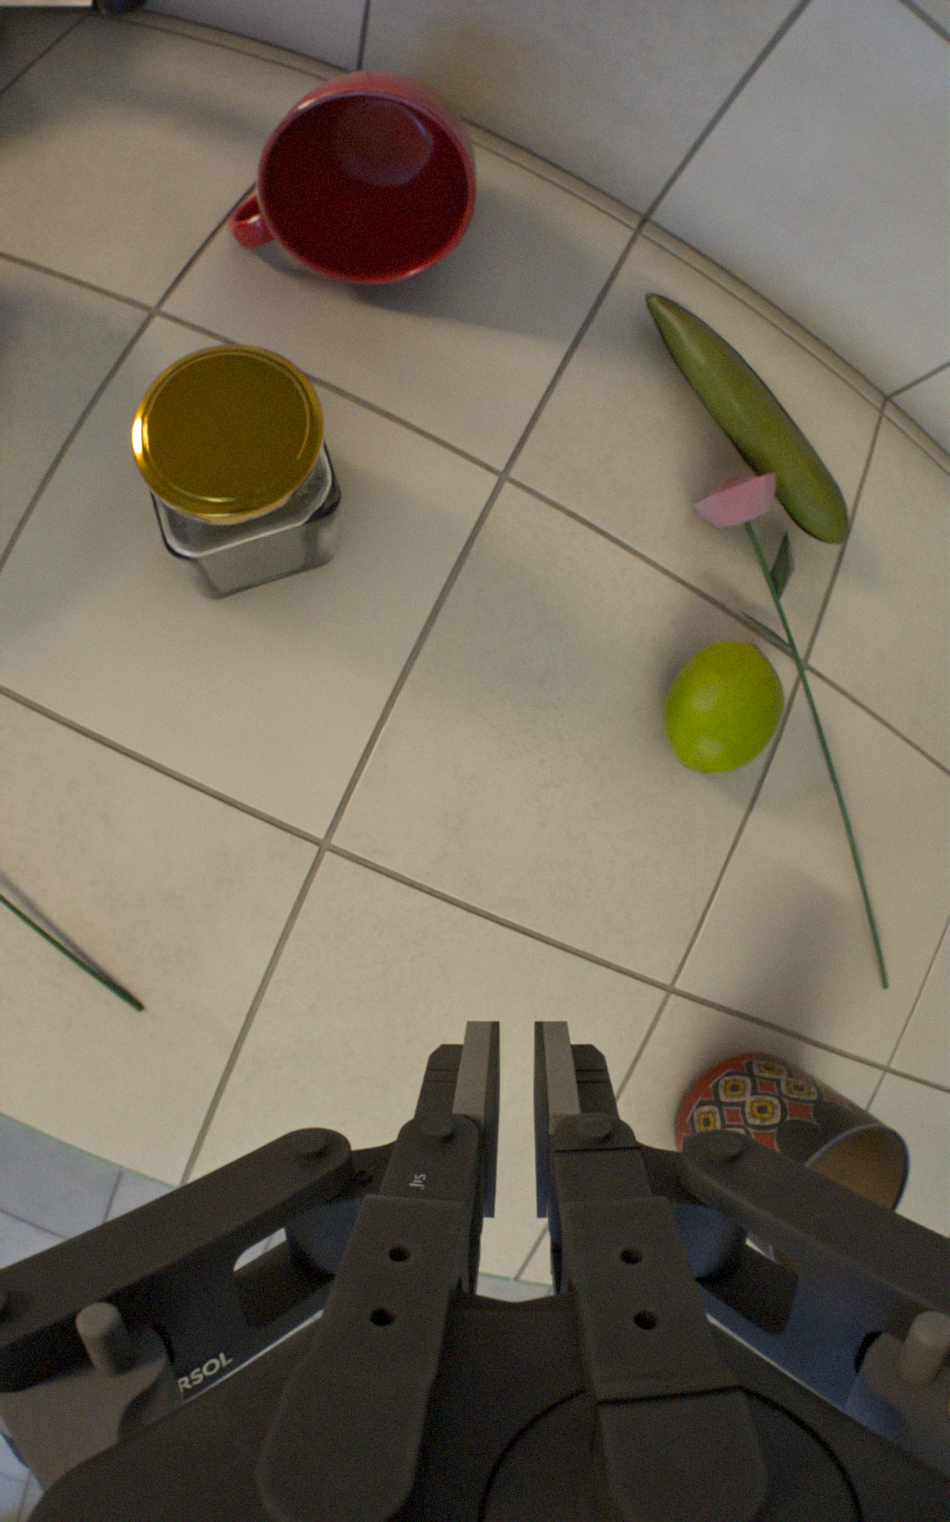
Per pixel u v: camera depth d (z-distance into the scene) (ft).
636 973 1.153
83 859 0.927
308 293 0.957
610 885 1.127
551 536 1.075
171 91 0.857
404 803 1.040
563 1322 0.195
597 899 1.122
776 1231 0.232
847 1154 1.055
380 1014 1.045
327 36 0.848
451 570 1.040
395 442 1.007
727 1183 0.259
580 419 1.077
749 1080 1.085
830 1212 0.231
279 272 0.942
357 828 1.024
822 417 1.200
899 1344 0.179
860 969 1.276
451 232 0.883
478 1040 0.412
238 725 0.975
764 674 0.981
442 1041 1.071
